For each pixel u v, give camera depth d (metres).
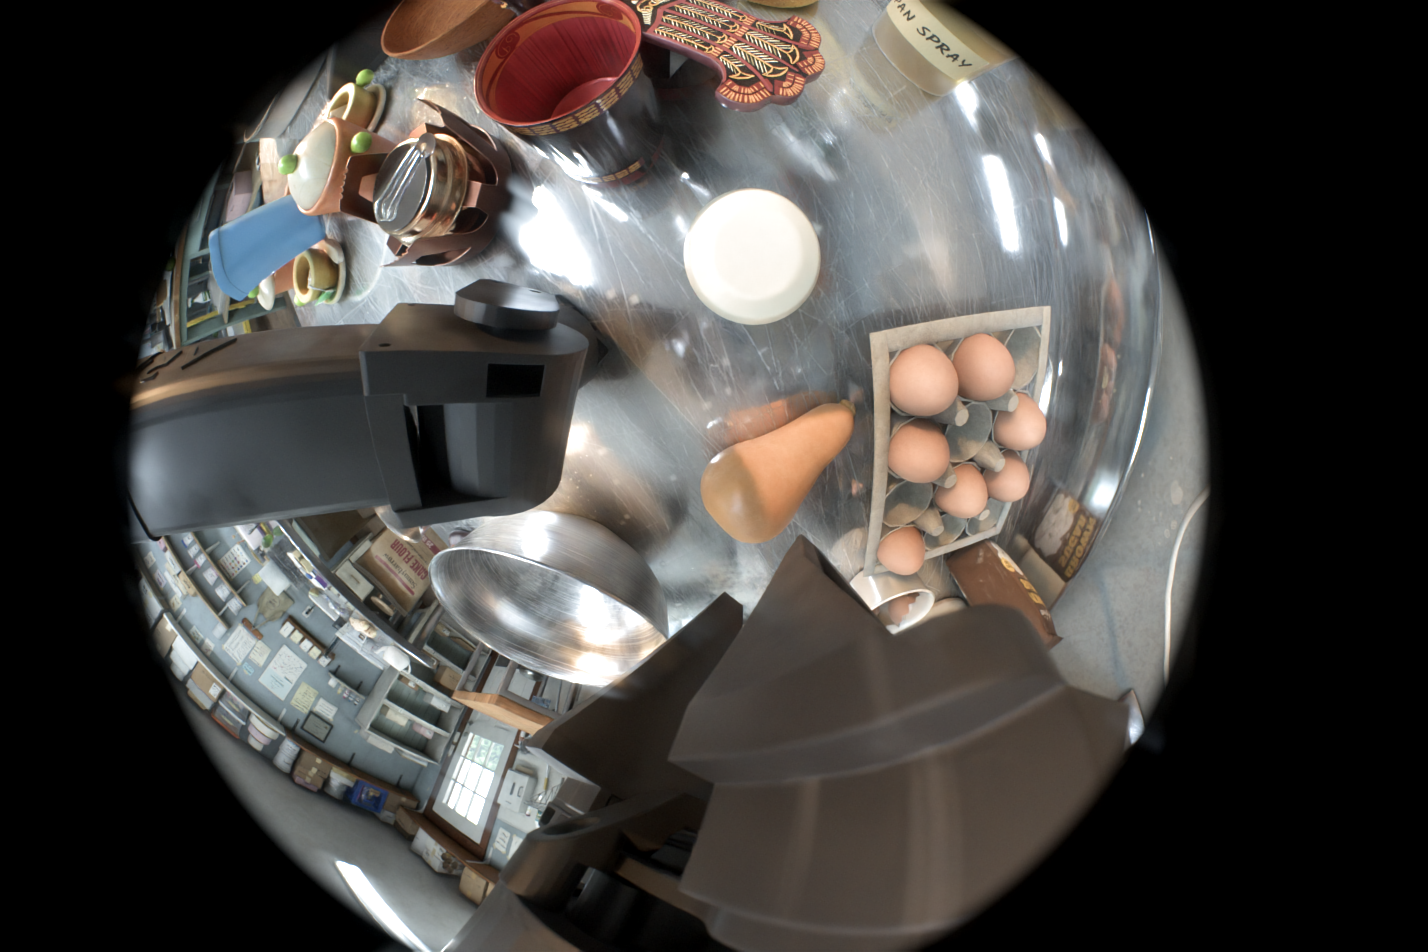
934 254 0.121
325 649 1.339
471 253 0.142
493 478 0.087
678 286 0.161
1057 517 0.156
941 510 0.187
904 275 0.134
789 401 0.191
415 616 2.548
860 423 0.192
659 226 0.142
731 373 0.186
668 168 0.122
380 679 1.832
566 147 0.081
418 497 0.074
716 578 0.299
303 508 0.051
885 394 0.148
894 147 0.090
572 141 0.077
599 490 0.251
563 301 0.164
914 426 0.151
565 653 0.292
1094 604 0.111
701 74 0.077
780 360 0.177
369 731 1.318
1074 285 0.079
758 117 0.098
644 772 0.053
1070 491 0.137
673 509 0.253
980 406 0.143
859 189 0.112
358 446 0.057
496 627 0.267
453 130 0.069
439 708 2.090
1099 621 0.099
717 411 0.202
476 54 0.063
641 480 0.240
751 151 0.111
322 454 0.050
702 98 0.095
